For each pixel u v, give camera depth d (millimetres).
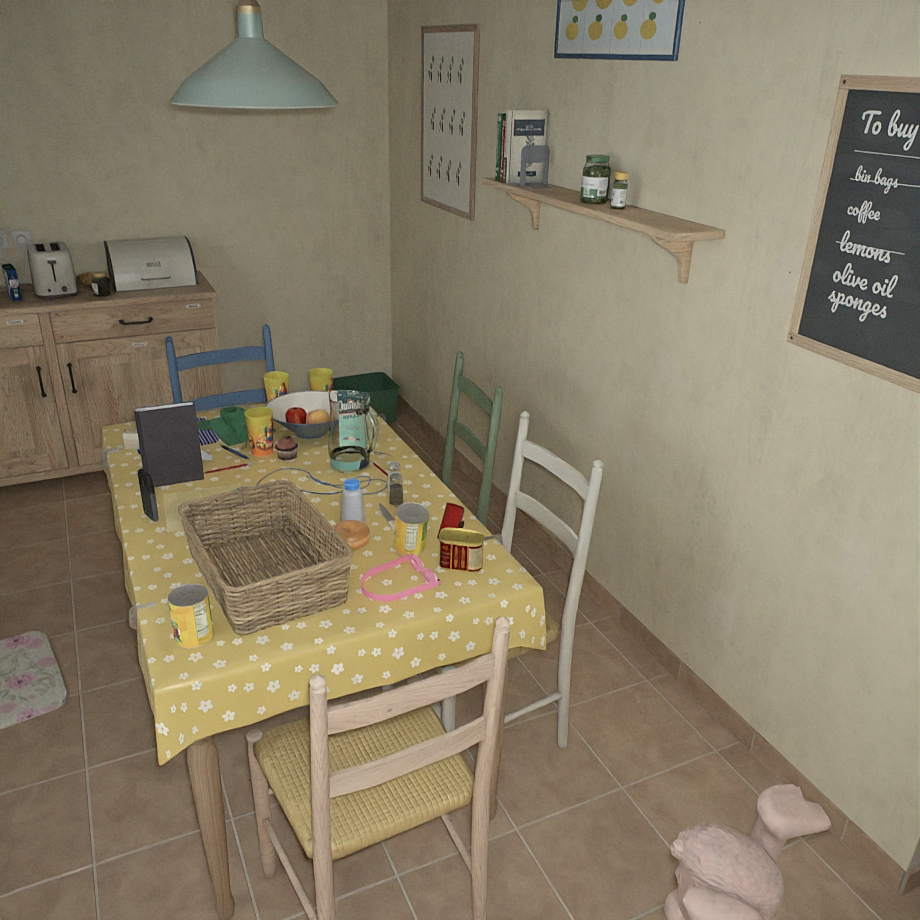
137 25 3527
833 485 1985
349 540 1936
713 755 2401
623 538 2847
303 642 1646
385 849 2090
